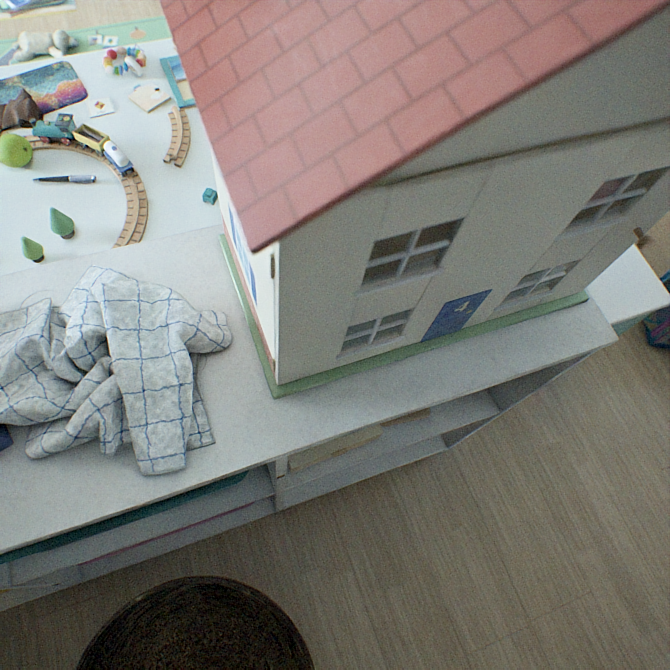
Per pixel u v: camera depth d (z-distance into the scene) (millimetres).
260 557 1274
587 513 1387
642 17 244
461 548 1322
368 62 302
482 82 269
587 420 1505
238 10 360
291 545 1291
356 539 1310
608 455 1464
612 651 1244
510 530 1352
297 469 934
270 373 626
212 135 340
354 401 632
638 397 1552
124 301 600
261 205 309
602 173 415
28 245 884
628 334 1646
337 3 324
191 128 1100
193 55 368
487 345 682
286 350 521
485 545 1330
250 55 344
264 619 1192
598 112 351
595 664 1229
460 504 1370
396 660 1200
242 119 333
